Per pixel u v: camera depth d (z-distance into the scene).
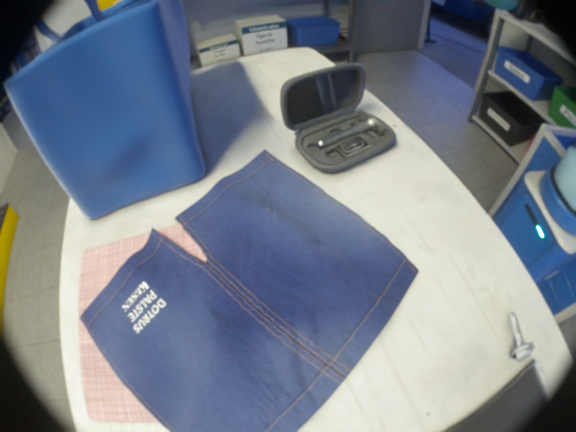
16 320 0.879
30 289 1.006
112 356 0.235
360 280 0.291
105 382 0.217
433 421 0.194
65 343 0.239
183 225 0.341
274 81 0.566
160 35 0.224
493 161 1.478
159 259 0.312
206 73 0.618
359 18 2.081
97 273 0.301
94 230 0.345
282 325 0.265
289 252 0.310
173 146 0.333
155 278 0.292
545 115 1.075
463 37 3.278
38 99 0.197
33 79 0.178
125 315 0.266
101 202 0.341
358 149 0.400
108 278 0.298
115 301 0.277
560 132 0.615
